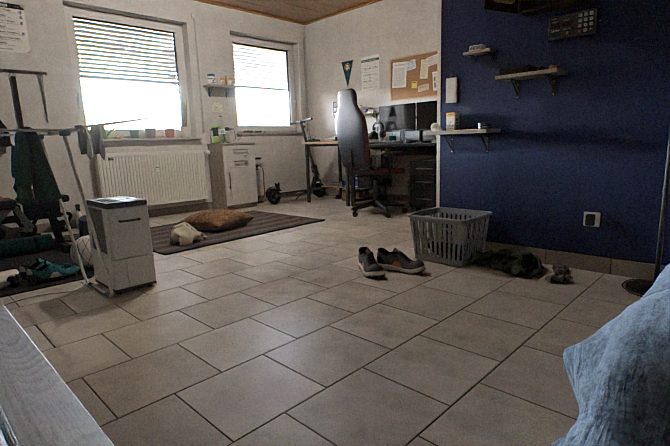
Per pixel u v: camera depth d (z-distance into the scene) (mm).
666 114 2138
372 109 5723
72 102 4350
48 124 4225
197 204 5423
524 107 2602
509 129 2685
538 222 2650
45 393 488
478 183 2883
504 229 2807
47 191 2057
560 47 2418
